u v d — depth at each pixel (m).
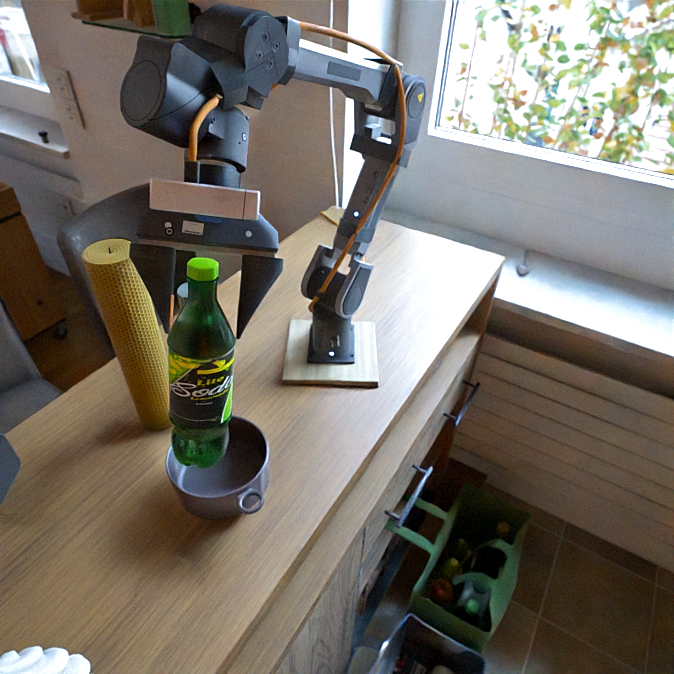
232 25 0.434
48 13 1.508
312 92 1.193
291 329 0.900
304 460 0.700
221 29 0.440
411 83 0.638
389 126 1.399
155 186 0.413
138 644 0.521
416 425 1.018
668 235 1.189
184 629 0.533
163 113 0.407
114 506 0.639
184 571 0.579
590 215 1.256
